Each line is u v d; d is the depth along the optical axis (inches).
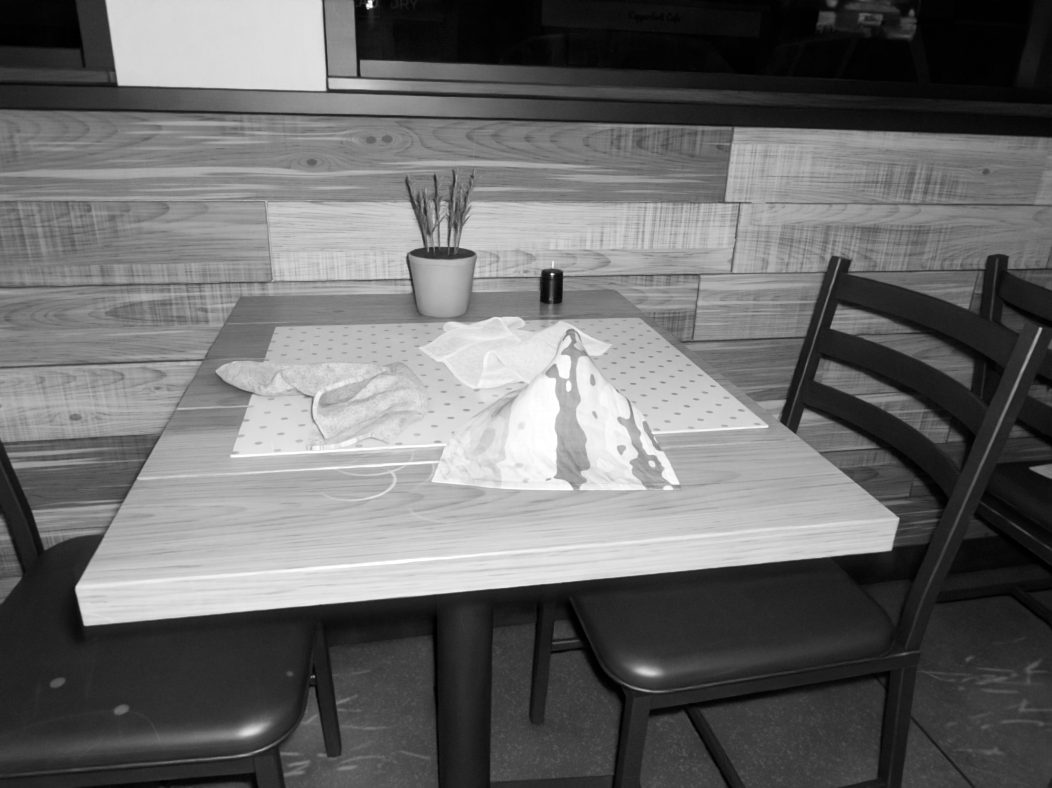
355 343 38.49
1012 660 62.02
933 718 55.88
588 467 26.69
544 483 25.50
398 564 21.19
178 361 50.22
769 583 40.16
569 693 57.18
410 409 29.84
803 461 27.79
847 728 54.77
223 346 37.71
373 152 47.97
